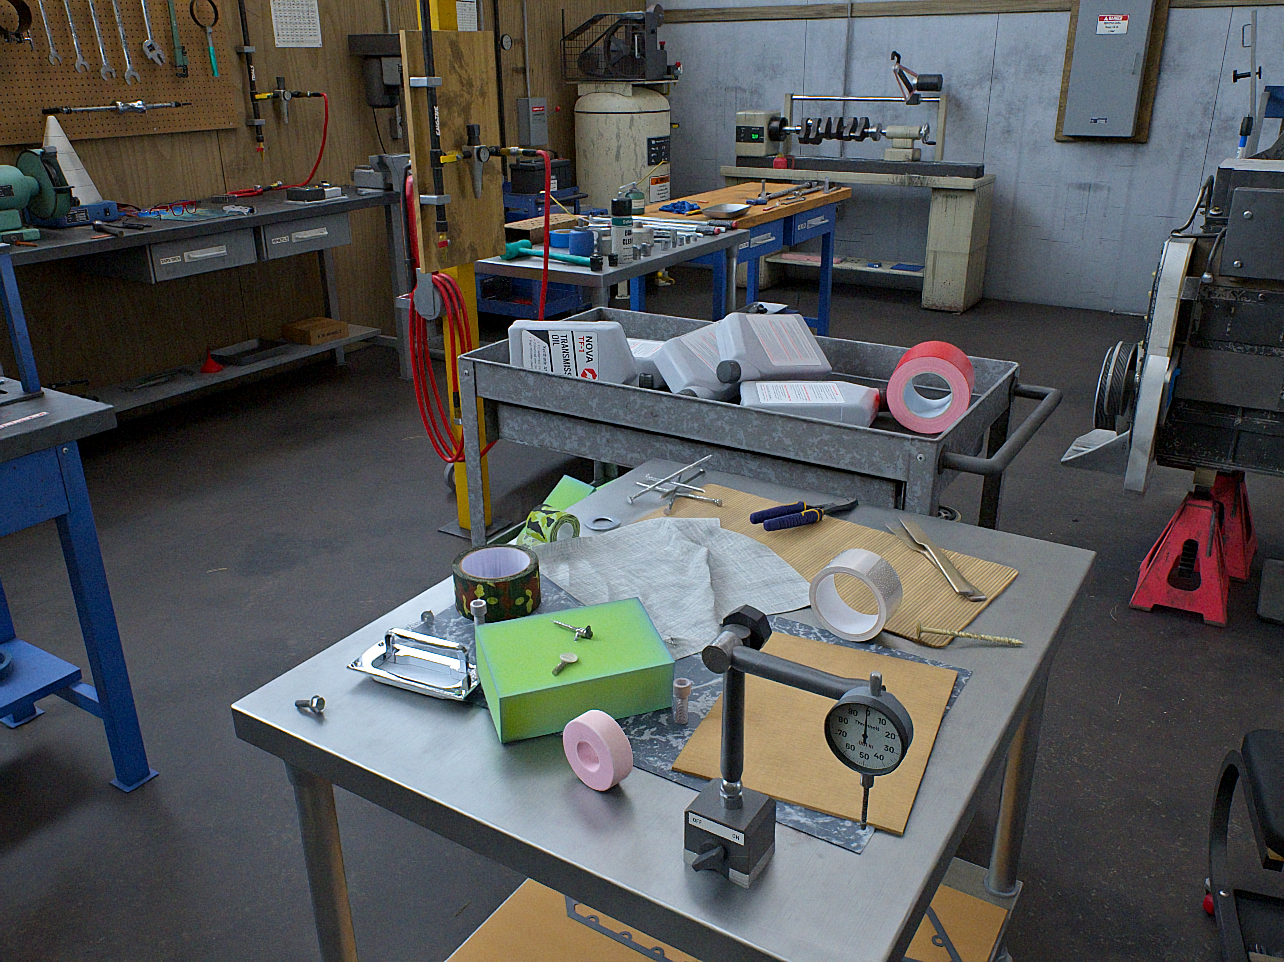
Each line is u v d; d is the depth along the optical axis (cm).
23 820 222.5
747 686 110.9
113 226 398.7
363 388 508.6
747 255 441.9
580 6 676.6
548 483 393.6
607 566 138.6
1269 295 266.9
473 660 117.6
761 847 86.1
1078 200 629.0
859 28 664.9
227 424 461.1
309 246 452.4
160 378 450.3
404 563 333.0
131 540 351.2
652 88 678.3
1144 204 610.9
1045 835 214.7
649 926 85.5
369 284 569.7
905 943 83.1
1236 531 315.3
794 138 710.8
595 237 386.9
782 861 88.1
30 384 210.9
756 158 683.2
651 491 162.6
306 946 190.2
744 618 81.2
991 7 619.4
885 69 664.4
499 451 425.9
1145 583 299.3
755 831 84.1
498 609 124.6
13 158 403.8
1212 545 291.5
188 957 188.1
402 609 128.9
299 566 331.9
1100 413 307.8
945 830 91.4
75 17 410.7
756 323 193.0
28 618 303.0
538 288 573.7
